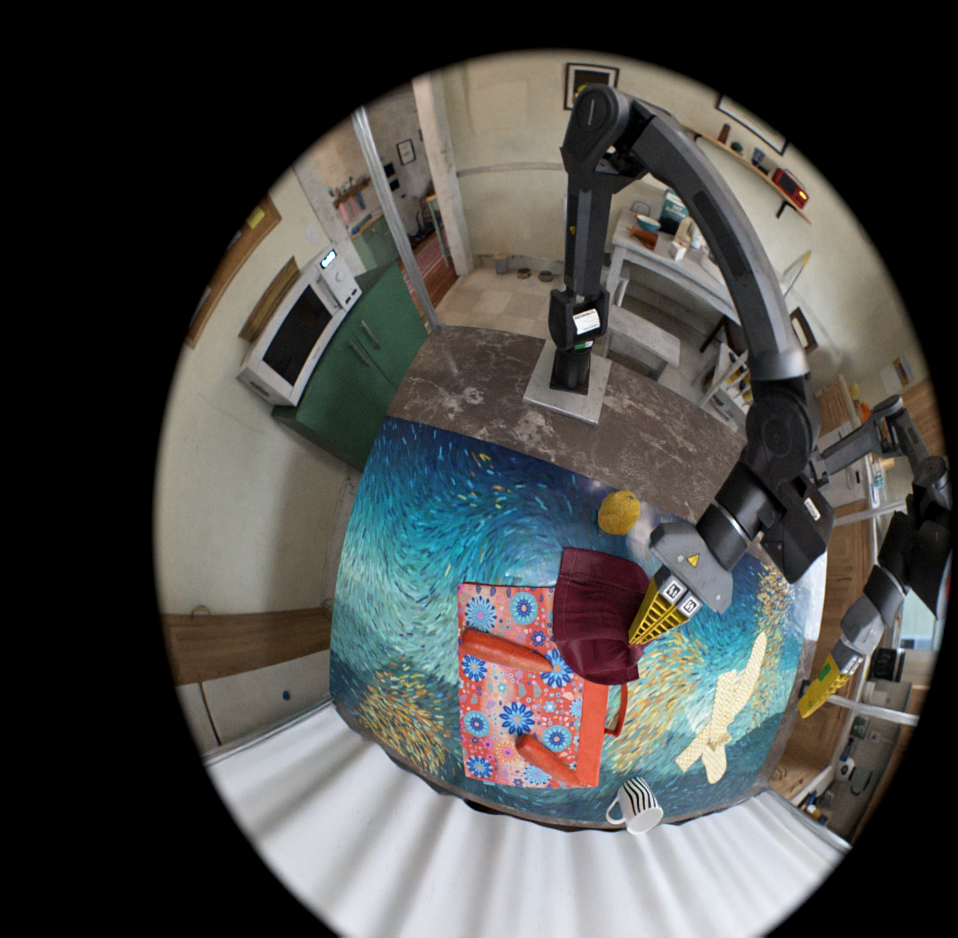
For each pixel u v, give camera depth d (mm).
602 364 436
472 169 583
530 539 398
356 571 375
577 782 311
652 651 380
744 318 87
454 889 115
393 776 287
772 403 95
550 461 417
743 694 365
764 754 336
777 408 93
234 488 283
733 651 381
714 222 55
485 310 1450
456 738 344
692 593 213
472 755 329
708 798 323
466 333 454
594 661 339
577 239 165
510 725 341
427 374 437
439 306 1457
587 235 158
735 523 172
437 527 394
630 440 429
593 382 428
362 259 1146
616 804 330
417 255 1625
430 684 357
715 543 180
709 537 185
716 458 435
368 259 1182
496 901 114
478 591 371
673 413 443
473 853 207
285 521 657
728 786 326
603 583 363
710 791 327
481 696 347
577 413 417
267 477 490
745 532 173
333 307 387
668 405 445
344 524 1160
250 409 290
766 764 329
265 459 457
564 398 420
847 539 677
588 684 355
